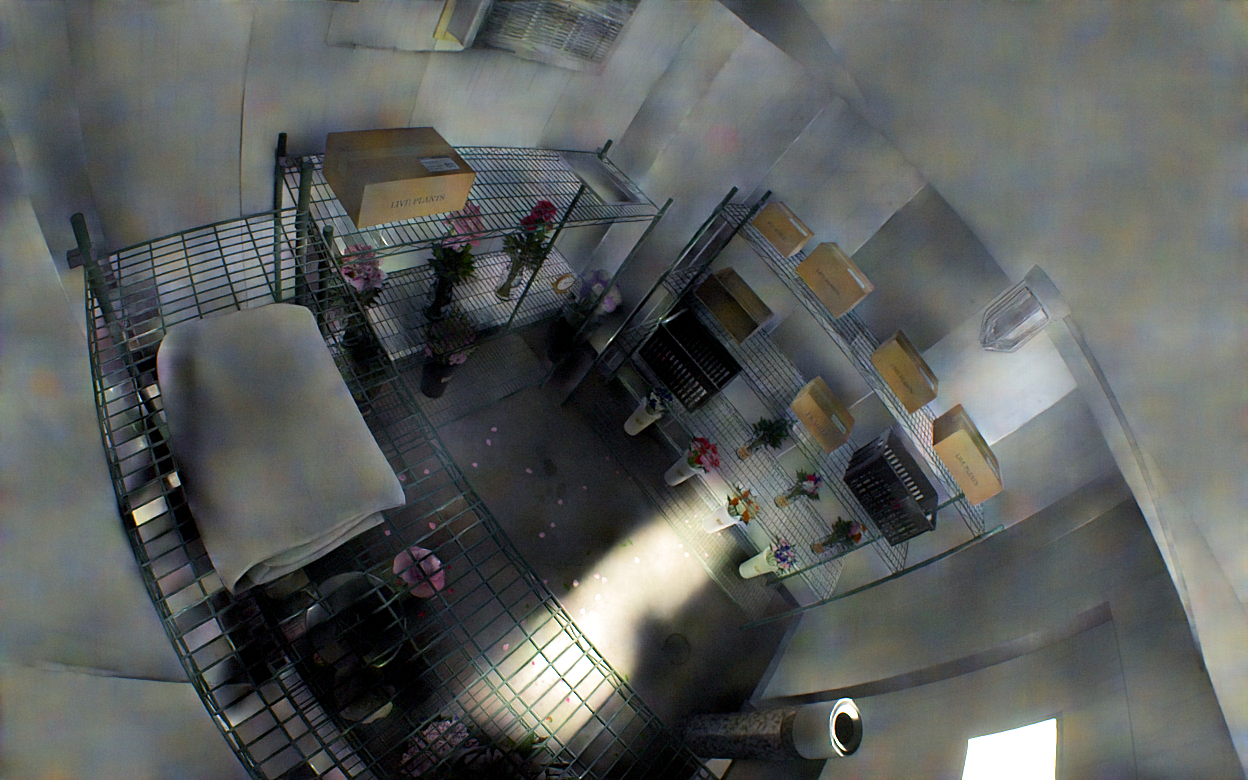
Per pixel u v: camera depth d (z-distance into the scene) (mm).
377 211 952
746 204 1980
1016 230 601
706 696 2179
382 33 861
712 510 2997
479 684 1687
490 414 2511
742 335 2029
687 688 2158
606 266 2833
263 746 434
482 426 2440
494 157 1572
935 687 1467
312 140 982
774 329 2303
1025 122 227
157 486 652
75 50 313
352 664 583
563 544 2302
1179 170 88
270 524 381
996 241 999
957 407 1685
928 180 1522
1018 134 261
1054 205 307
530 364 2876
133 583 319
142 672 232
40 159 246
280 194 997
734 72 1896
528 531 2241
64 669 125
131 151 573
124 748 138
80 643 156
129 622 260
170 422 382
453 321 1917
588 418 2883
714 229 2305
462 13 915
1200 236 98
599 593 2244
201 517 354
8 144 161
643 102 1838
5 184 164
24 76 171
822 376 2224
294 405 476
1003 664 1258
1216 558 245
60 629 139
